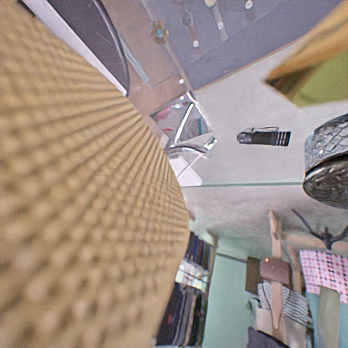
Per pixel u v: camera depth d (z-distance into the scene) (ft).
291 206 6.591
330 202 0.636
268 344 5.541
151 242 0.171
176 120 0.841
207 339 15.396
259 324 6.490
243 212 8.435
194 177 1.217
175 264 0.192
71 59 0.216
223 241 14.262
